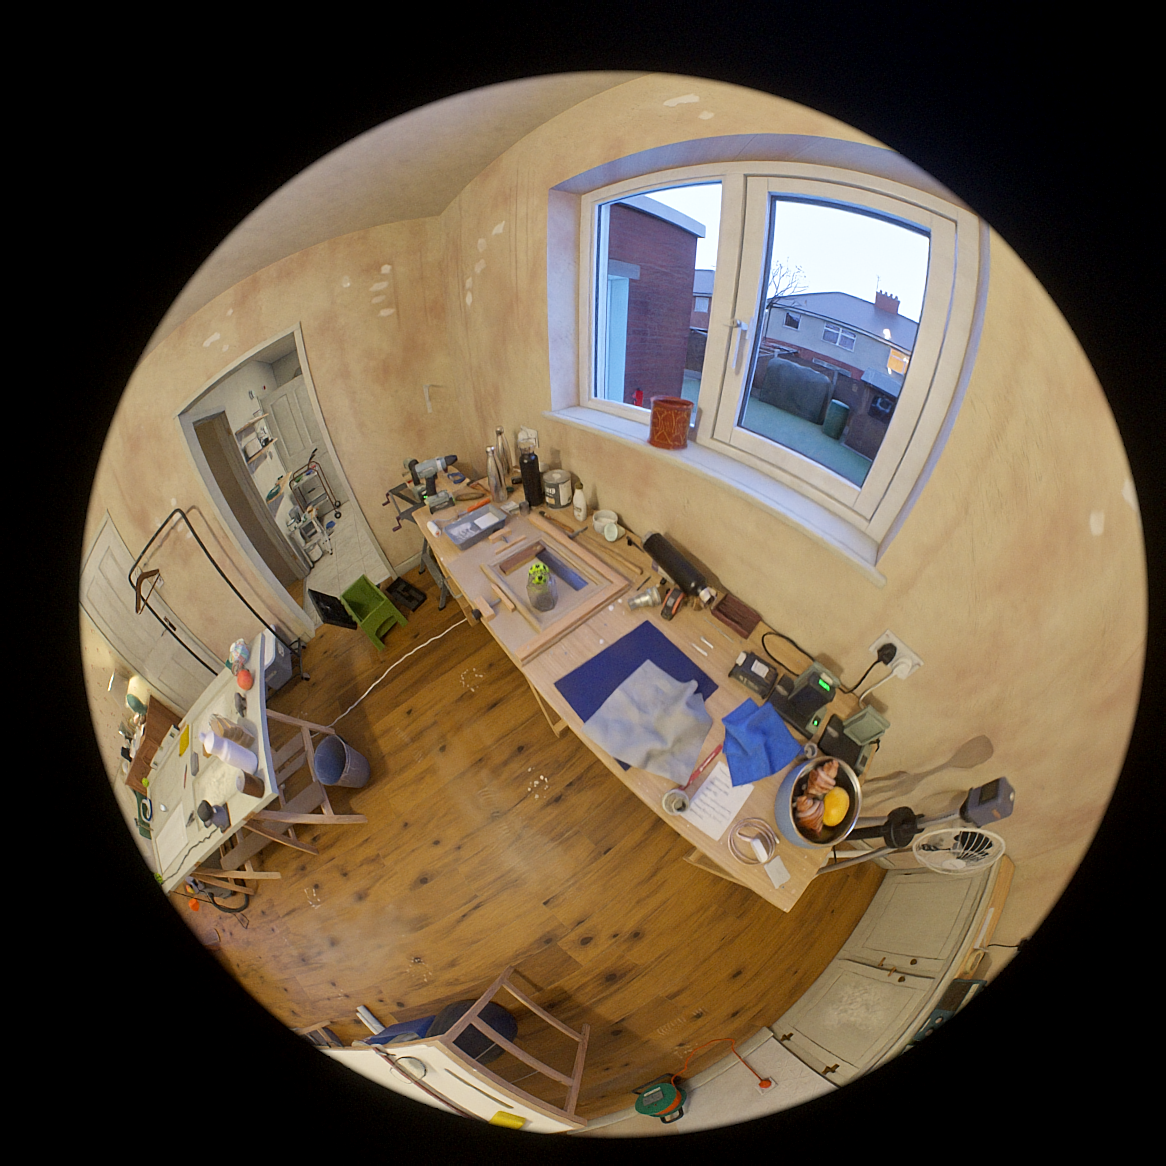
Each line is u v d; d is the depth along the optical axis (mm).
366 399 1162
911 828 336
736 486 668
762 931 737
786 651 775
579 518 1107
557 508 1154
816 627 722
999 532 233
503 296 780
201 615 716
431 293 953
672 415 705
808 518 604
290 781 954
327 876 671
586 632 802
